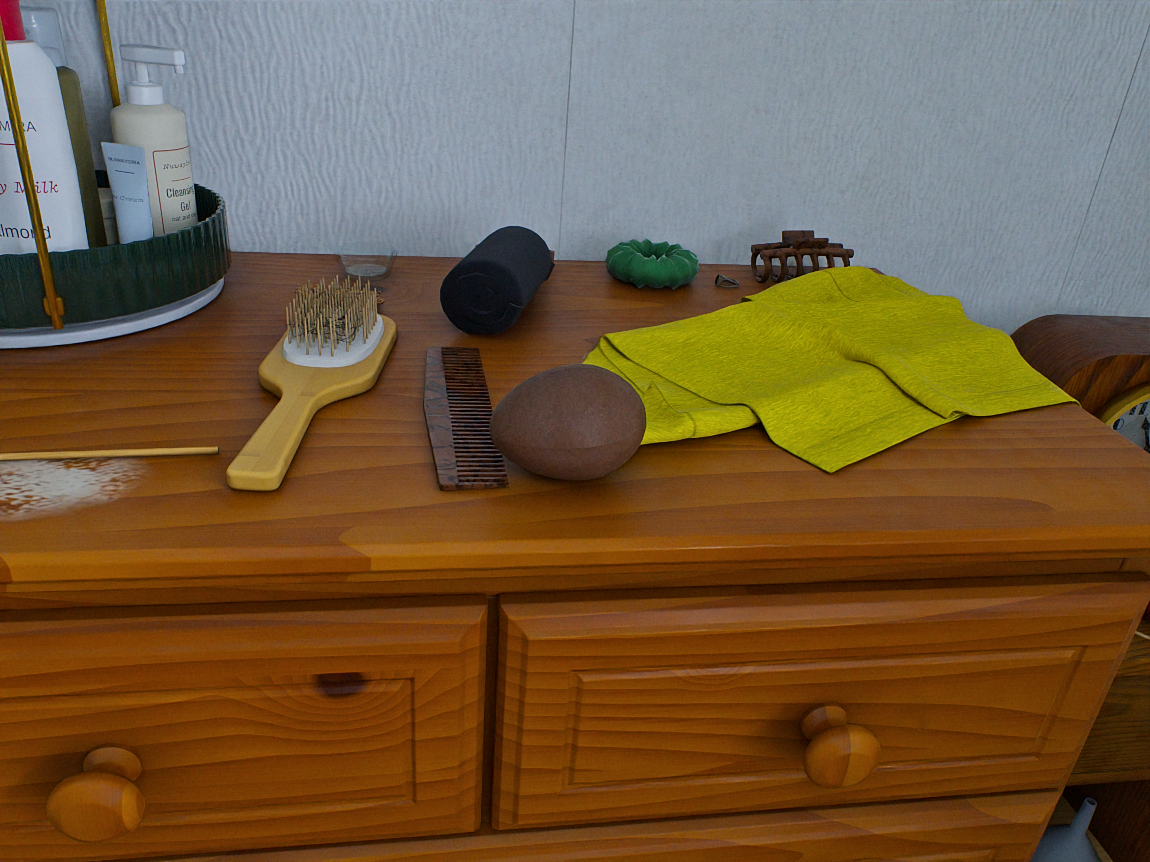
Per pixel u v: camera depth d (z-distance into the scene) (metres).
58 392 0.504
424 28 0.720
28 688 0.409
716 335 0.622
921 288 0.894
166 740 0.434
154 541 0.385
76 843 0.457
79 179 0.622
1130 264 0.915
